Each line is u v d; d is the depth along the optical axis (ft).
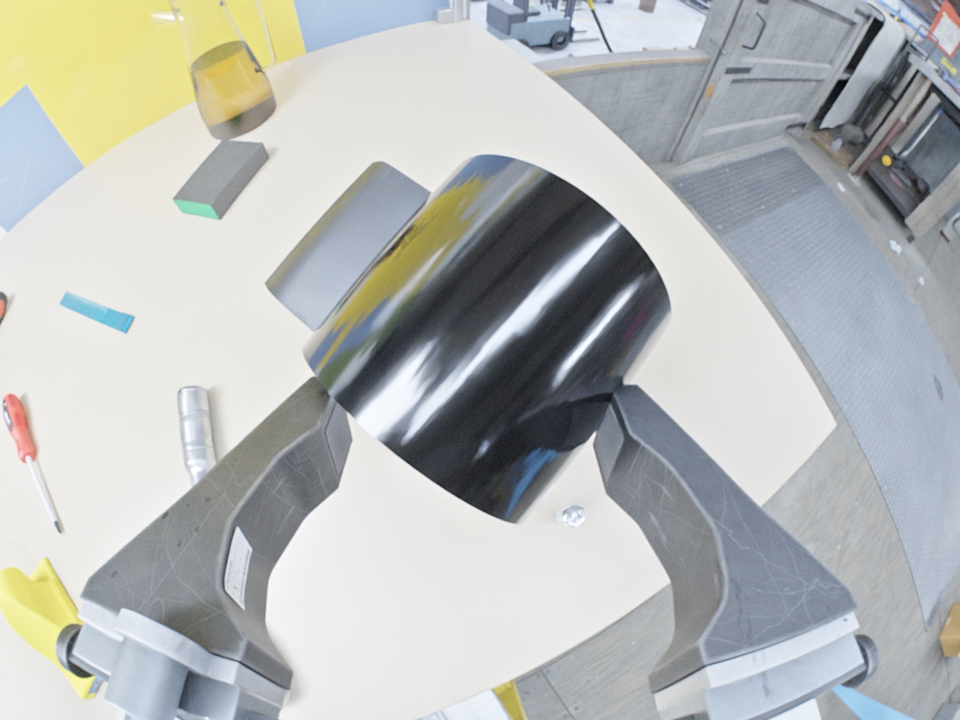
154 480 0.866
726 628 0.176
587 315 0.311
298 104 1.481
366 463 0.923
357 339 0.316
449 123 1.409
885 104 5.912
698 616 0.216
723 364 1.050
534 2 30.112
